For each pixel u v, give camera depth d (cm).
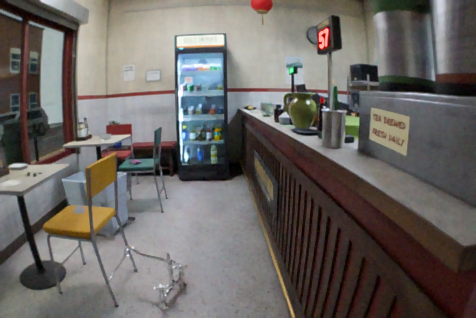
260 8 337.4
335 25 92.0
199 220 266.0
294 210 139.3
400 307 44.6
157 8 393.5
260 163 240.3
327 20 95.8
